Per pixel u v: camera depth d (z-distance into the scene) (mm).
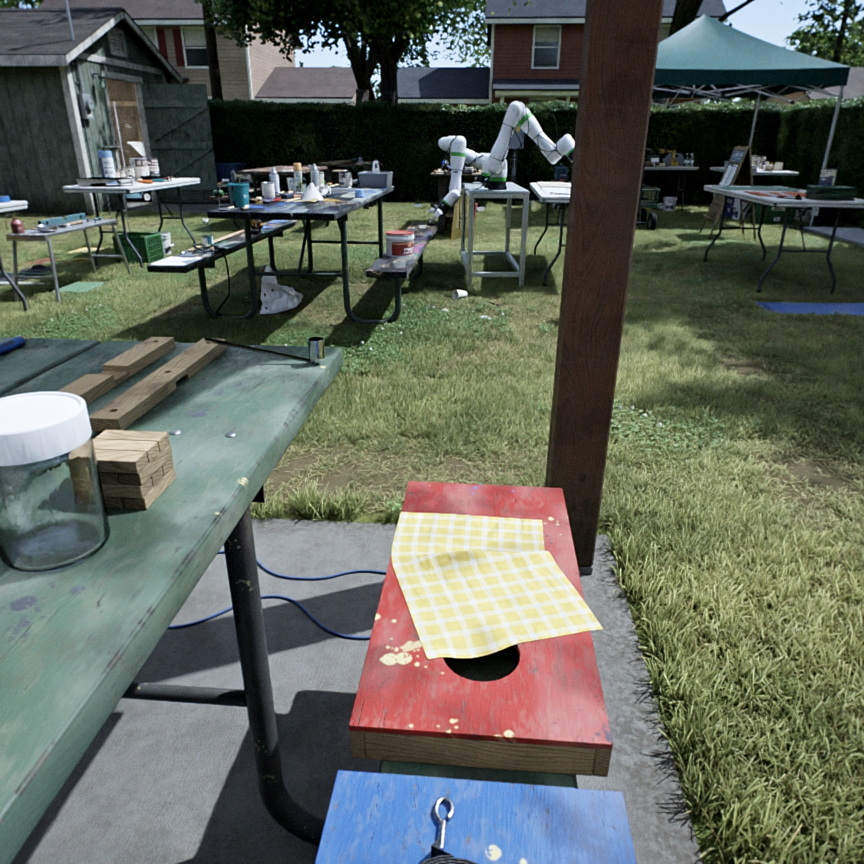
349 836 652
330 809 678
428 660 873
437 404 3034
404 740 778
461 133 12462
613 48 1367
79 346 1282
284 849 1153
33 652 522
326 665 1557
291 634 1653
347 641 1632
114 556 642
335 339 3931
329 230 8589
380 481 2413
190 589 645
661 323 4332
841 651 1555
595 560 1955
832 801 1194
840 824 1199
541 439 2752
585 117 1423
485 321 4430
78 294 5057
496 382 3263
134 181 6155
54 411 600
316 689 1489
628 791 1262
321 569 1904
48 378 1112
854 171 9575
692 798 1220
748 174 8025
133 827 1188
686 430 2861
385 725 776
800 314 4611
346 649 1606
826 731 1371
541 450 2654
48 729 454
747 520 2134
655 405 3042
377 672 853
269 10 11566
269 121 12595
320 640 1634
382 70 12871
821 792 1251
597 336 1611
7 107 9845
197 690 1035
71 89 9684
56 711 468
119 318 4406
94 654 520
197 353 1180
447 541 1130
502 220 9921
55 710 469
